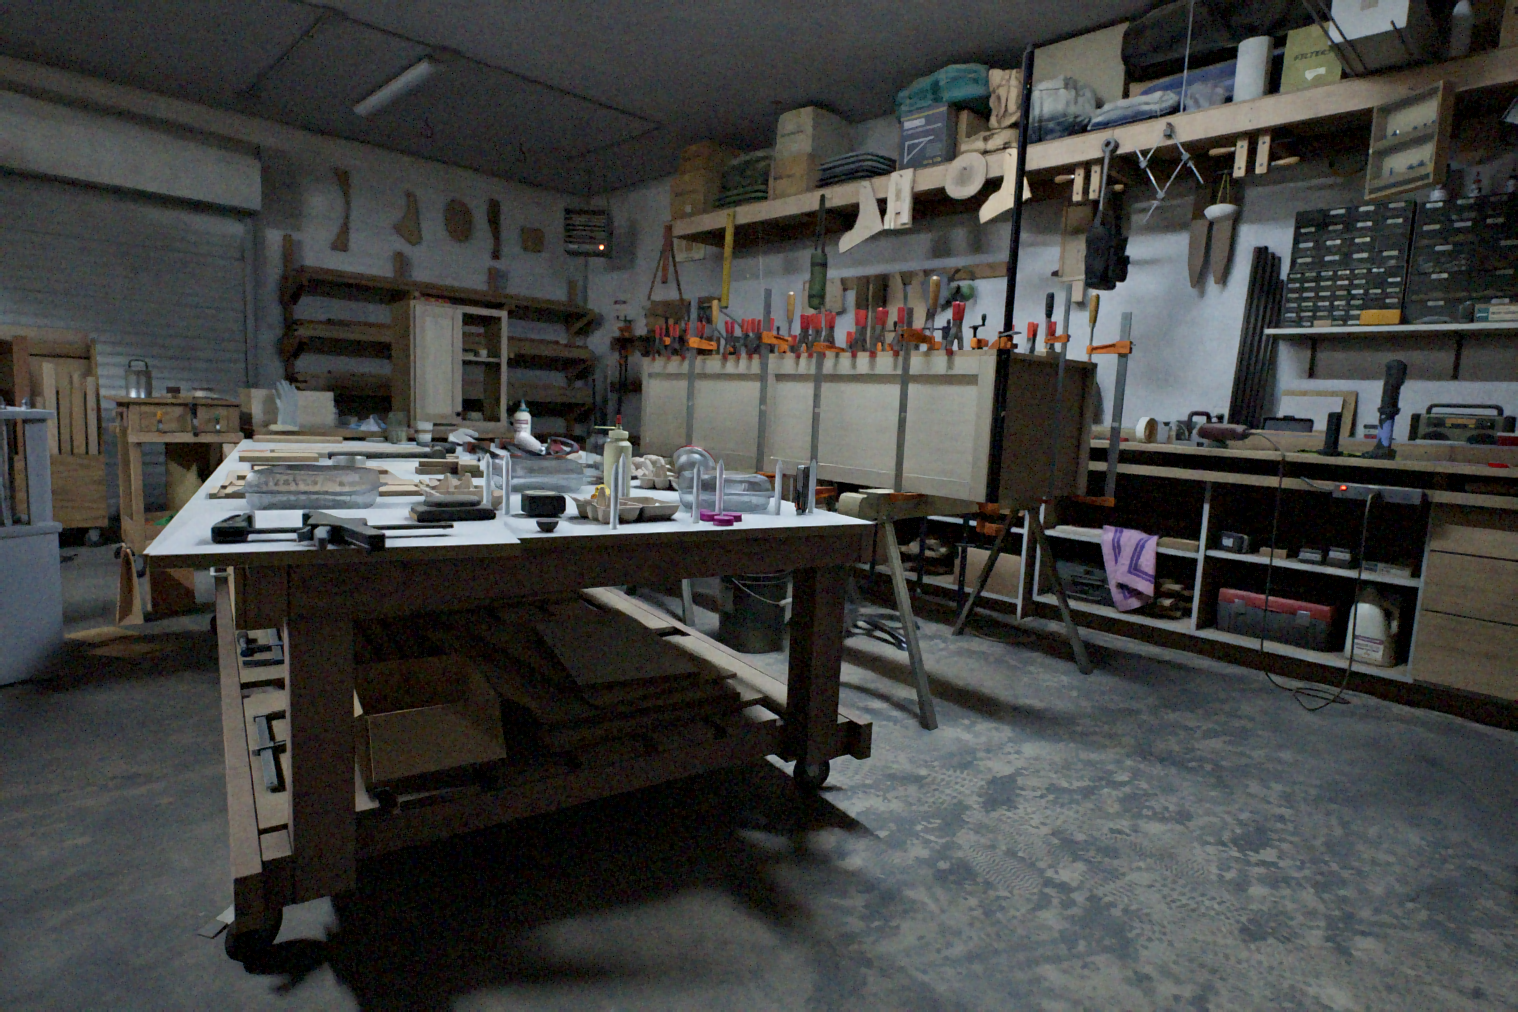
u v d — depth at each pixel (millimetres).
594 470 2566
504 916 1515
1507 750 2555
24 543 2493
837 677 1872
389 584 1260
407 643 2191
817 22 3930
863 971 1413
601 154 6249
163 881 1571
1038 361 2613
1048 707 2741
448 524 1202
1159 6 3625
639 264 7080
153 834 1730
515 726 1782
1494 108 3070
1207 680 3111
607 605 2850
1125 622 3651
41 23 4363
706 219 5487
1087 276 3622
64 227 5089
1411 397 3318
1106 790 2148
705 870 1694
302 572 1190
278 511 1351
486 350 5277
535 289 7347
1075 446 2854
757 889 1637
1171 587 3533
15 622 2492
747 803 1986
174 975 1326
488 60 4570
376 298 6422
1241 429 3173
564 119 5492
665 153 6146
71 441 4585
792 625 1878
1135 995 1386
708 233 6070
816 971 1408
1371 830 2000
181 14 4174
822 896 1624
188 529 1155
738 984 1367
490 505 1531
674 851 1760
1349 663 2780
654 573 1522
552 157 6391
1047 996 1374
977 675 3040
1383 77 2852
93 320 5222
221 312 5694
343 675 1274
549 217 7360
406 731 1469
